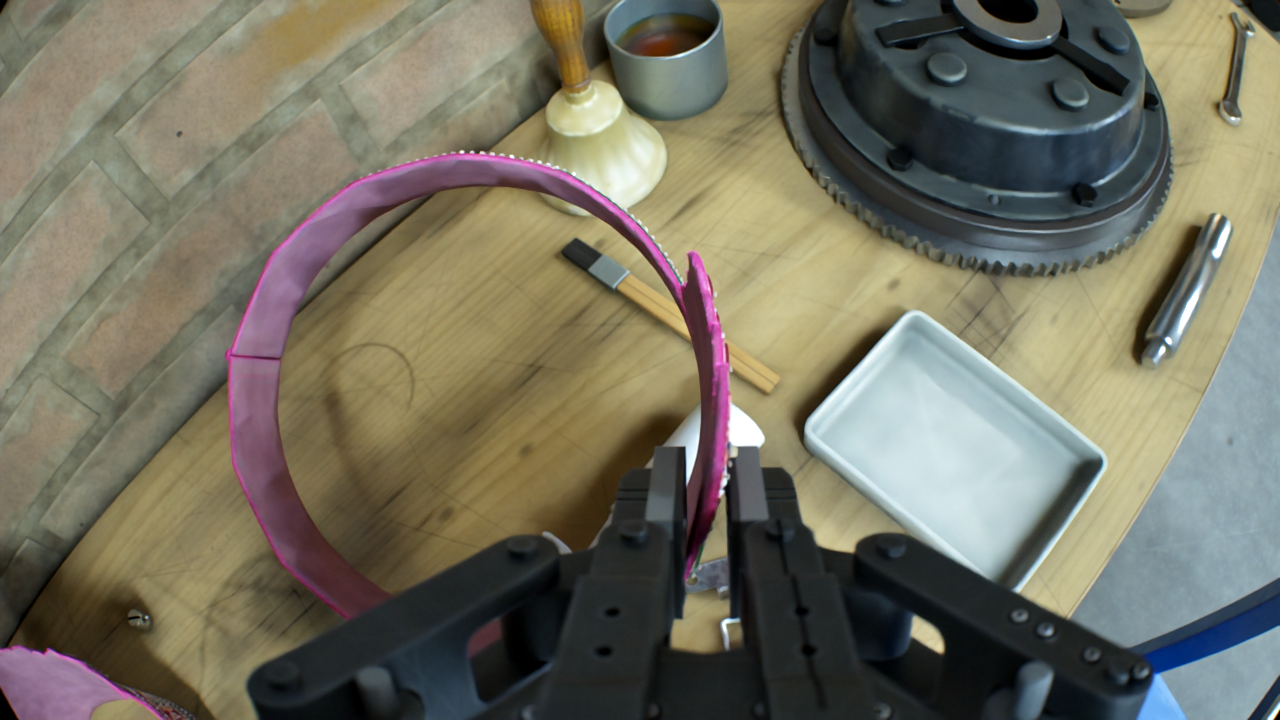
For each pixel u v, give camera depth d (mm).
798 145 482
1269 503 1095
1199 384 381
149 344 419
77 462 416
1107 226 409
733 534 147
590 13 526
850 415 403
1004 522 366
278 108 399
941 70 396
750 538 137
